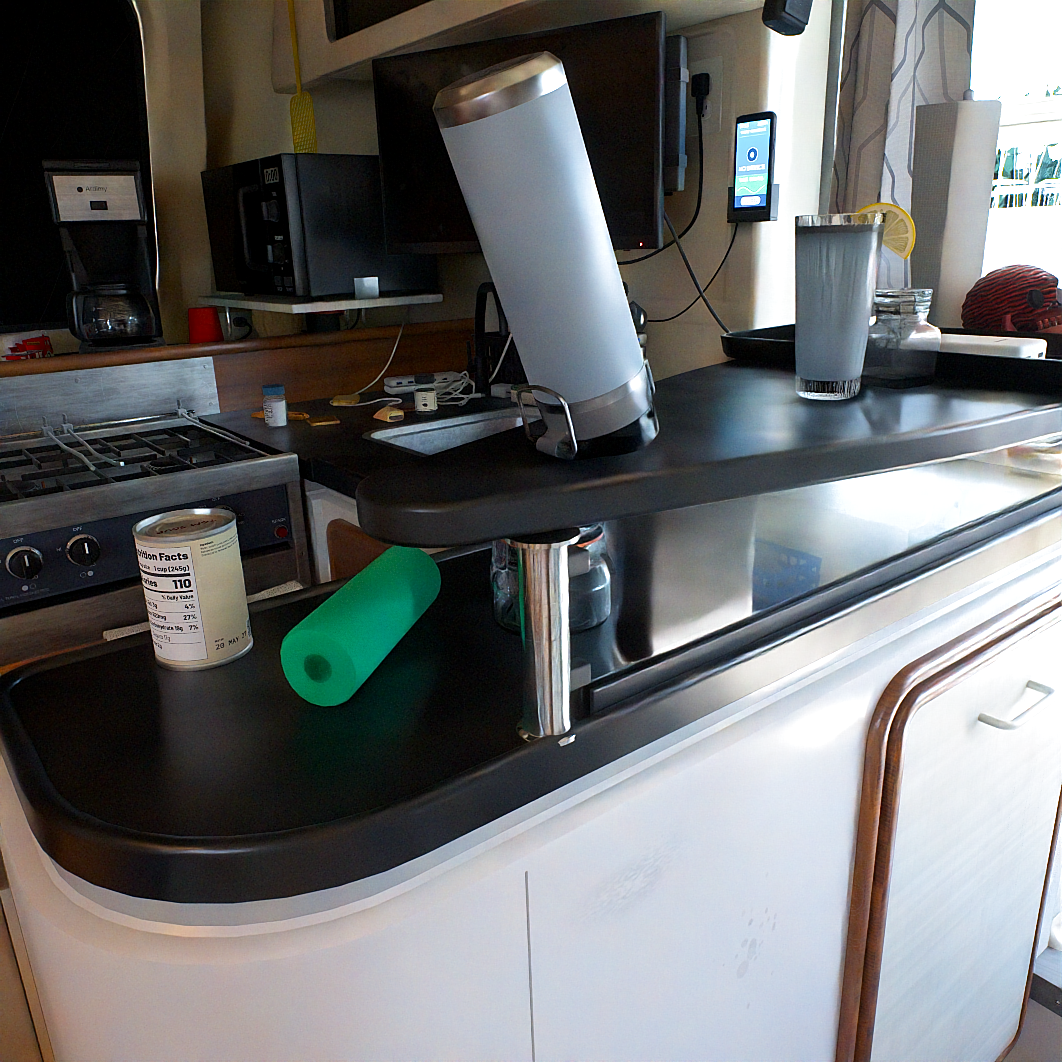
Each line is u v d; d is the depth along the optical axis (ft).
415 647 2.387
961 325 3.726
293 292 5.354
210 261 6.687
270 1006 1.657
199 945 1.648
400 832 1.688
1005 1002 3.947
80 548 3.861
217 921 1.669
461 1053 1.892
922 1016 3.360
